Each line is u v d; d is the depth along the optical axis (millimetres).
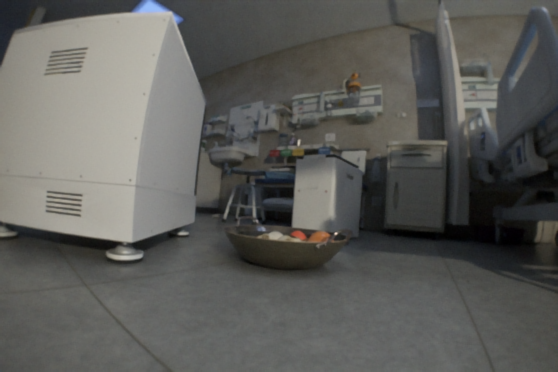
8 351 131
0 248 382
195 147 1037
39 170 446
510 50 1699
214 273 553
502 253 1029
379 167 2403
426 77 2175
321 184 1284
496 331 275
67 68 496
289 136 2991
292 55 3064
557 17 1364
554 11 1331
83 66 469
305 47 2966
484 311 354
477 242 1568
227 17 2494
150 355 210
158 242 838
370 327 327
